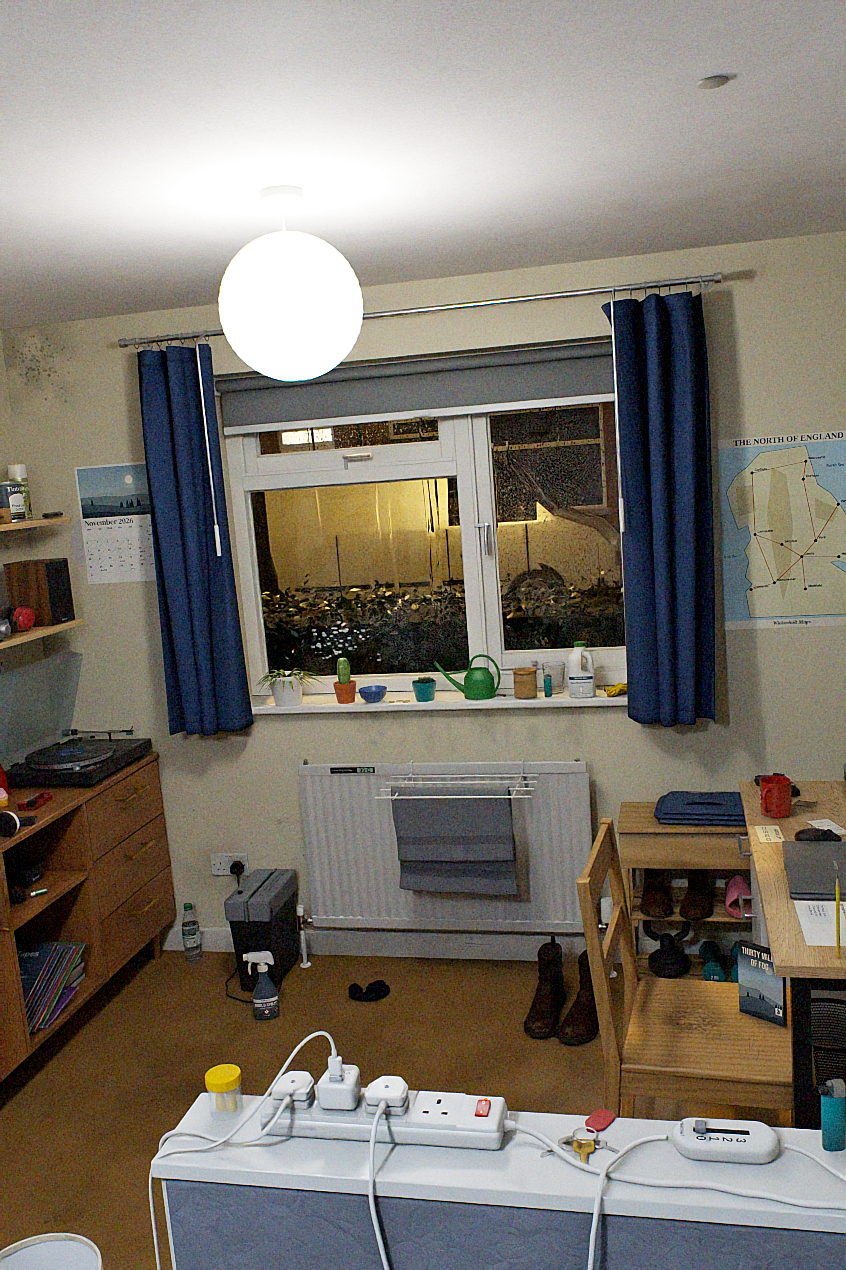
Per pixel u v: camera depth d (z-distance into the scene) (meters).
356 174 2.187
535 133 2.002
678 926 3.711
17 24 1.366
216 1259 1.264
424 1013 3.525
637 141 2.106
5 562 3.842
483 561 3.808
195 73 1.577
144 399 3.591
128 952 3.751
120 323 3.762
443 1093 1.296
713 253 3.311
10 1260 1.279
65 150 1.888
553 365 3.540
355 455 3.783
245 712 3.803
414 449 3.791
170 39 1.449
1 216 2.302
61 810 3.377
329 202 2.399
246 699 3.813
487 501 3.768
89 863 3.536
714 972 3.443
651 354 3.209
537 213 2.669
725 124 2.038
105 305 3.531
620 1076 2.351
